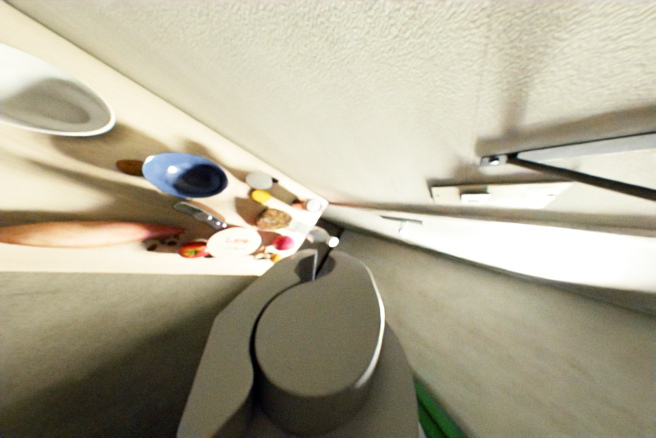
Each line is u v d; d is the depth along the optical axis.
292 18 0.091
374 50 0.092
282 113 0.179
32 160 0.189
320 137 0.198
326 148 0.219
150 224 0.252
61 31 0.177
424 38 0.080
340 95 0.129
